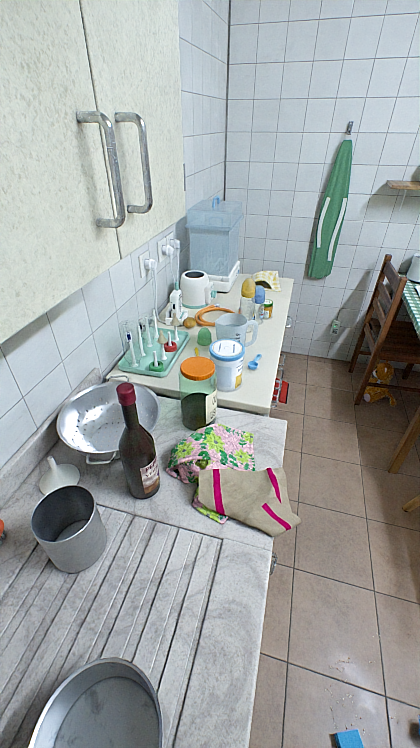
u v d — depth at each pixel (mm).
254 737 1051
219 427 841
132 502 738
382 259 2181
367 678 1161
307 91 1796
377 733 1057
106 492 758
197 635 552
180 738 456
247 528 691
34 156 290
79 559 599
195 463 777
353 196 2020
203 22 1408
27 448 774
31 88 276
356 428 2103
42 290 326
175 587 605
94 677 486
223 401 987
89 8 324
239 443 850
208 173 1817
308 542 1535
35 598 595
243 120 1946
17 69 261
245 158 2055
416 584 1396
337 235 2130
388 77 1682
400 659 1202
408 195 1944
